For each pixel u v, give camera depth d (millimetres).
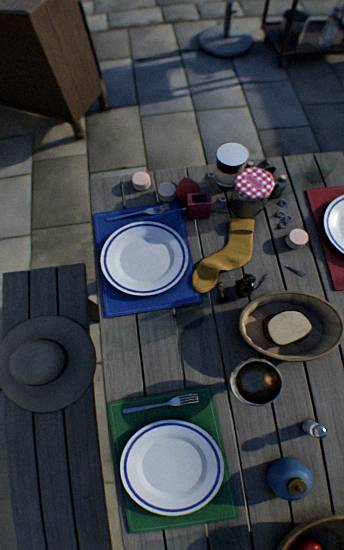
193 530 733
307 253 939
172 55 2225
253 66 2158
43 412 1097
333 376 831
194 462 775
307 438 787
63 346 1145
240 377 780
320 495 742
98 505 1006
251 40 2190
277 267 930
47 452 1065
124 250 956
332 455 771
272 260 937
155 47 2263
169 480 764
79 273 1260
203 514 739
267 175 853
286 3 2408
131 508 750
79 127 1906
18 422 1100
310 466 766
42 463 1054
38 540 972
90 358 1146
